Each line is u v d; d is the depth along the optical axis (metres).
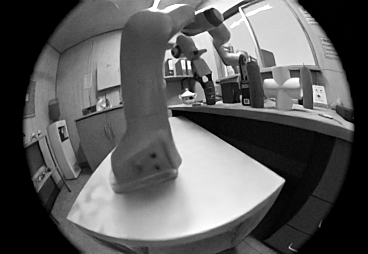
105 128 1.055
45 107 0.459
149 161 0.213
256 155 0.980
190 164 0.270
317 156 0.203
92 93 1.208
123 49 0.145
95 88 1.219
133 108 0.201
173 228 0.102
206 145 0.368
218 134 1.540
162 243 0.089
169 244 0.093
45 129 0.470
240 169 0.213
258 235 0.303
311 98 0.192
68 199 0.434
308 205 0.096
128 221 0.105
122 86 0.195
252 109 0.308
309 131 0.405
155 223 0.110
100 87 1.195
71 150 0.986
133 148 0.199
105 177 0.217
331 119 0.077
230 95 0.576
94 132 1.014
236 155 0.272
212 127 1.458
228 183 0.181
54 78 0.583
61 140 0.748
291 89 0.201
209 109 0.511
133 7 0.684
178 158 0.271
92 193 0.146
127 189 0.174
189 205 0.146
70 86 0.927
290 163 0.601
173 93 1.851
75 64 0.865
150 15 0.103
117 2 0.415
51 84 0.533
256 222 0.164
